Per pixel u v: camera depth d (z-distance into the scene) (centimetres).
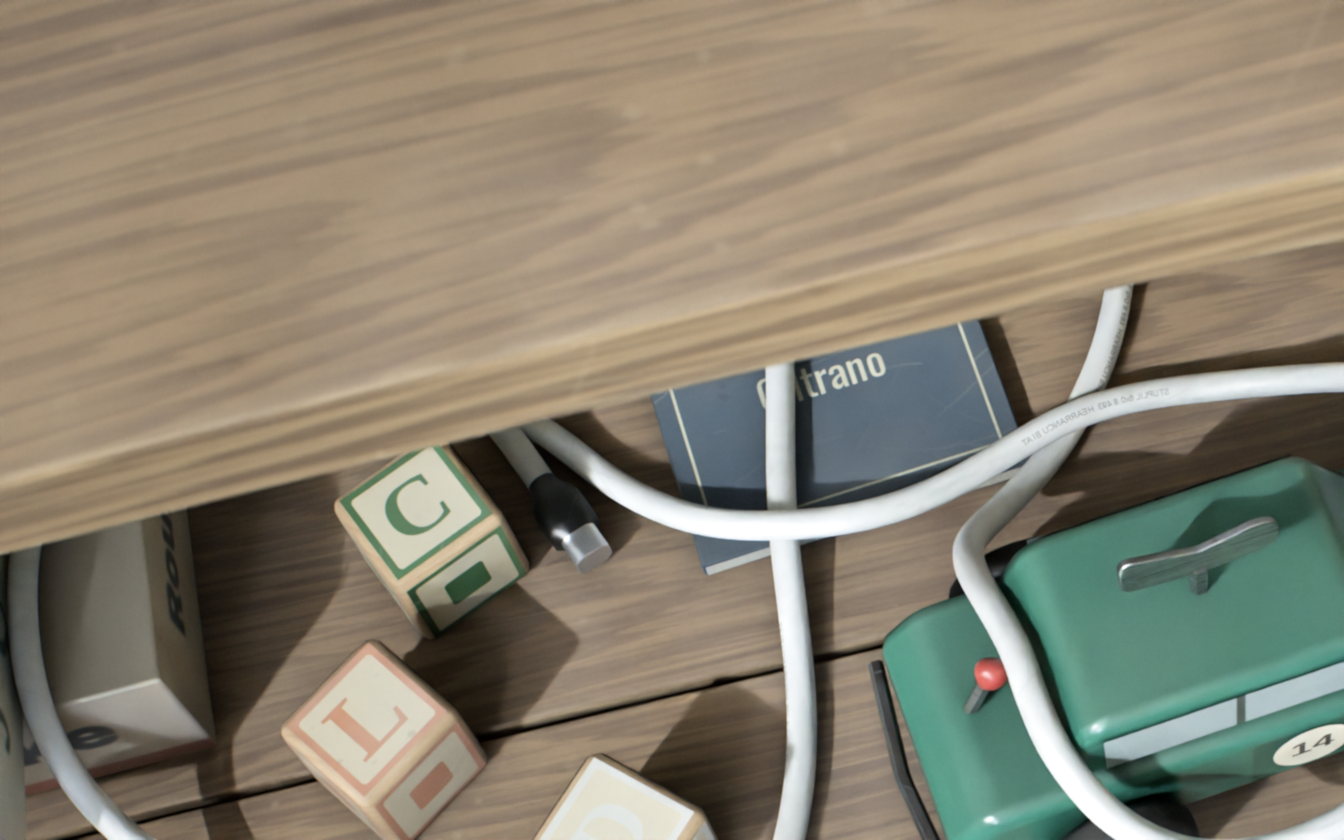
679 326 34.7
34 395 34.4
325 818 70.9
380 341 34.5
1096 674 64.3
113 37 36.5
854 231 34.9
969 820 66.0
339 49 36.2
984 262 35.1
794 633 71.4
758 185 35.2
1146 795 67.0
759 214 35.0
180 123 35.9
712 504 73.2
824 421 74.0
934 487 71.7
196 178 35.6
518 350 34.4
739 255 34.8
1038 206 34.9
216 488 35.4
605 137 35.5
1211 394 73.4
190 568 73.2
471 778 70.8
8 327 34.8
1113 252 35.6
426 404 34.9
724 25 36.1
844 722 71.4
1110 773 66.0
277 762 71.5
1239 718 65.6
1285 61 35.6
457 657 72.4
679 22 36.2
